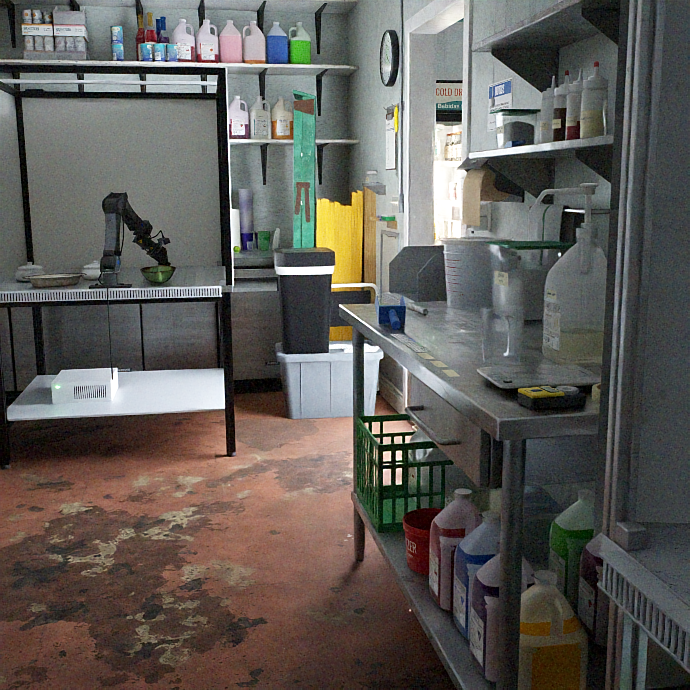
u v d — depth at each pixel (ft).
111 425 15.396
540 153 7.805
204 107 15.811
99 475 12.709
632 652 3.606
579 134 7.371
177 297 12.821
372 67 17.221
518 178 9.091
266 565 9.630
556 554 6.934
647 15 3.145
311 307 15.320
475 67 11.350
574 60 8.542
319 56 19.477
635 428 3.447
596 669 6.050
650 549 3.446
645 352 3.589
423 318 8.321
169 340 17.261
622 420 3.430
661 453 3.667
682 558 3.361
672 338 3.573
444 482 8.500
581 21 7.386
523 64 8.878
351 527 10.686
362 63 18.115
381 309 7.955
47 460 13.434
